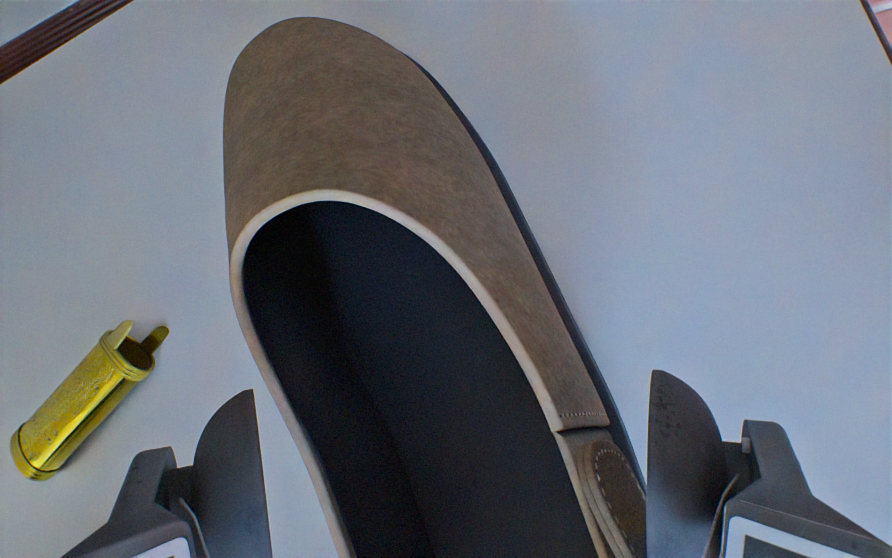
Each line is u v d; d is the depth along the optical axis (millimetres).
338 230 203
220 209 249
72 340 271
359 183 127
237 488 98
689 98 172
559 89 192
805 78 159
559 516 149
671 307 160
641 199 171
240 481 98
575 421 121
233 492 98
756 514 79
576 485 112
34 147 329
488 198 159
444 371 172
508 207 180
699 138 168
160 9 307
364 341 187
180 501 104
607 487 111
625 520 109
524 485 154
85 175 300
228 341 228
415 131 154
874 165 147
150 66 298
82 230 289
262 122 170
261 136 162
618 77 184
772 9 168
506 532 153
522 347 120
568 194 181
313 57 185
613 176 176
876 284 141
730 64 169
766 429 103
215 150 260
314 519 192
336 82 168
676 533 95
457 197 143
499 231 151
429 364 175
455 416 167
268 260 202
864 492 132
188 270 248
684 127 171
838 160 151
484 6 214
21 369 283
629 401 159
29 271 301
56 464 242
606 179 177
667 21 181
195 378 231
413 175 137
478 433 163
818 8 162
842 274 144
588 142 183
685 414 101
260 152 154
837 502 134
